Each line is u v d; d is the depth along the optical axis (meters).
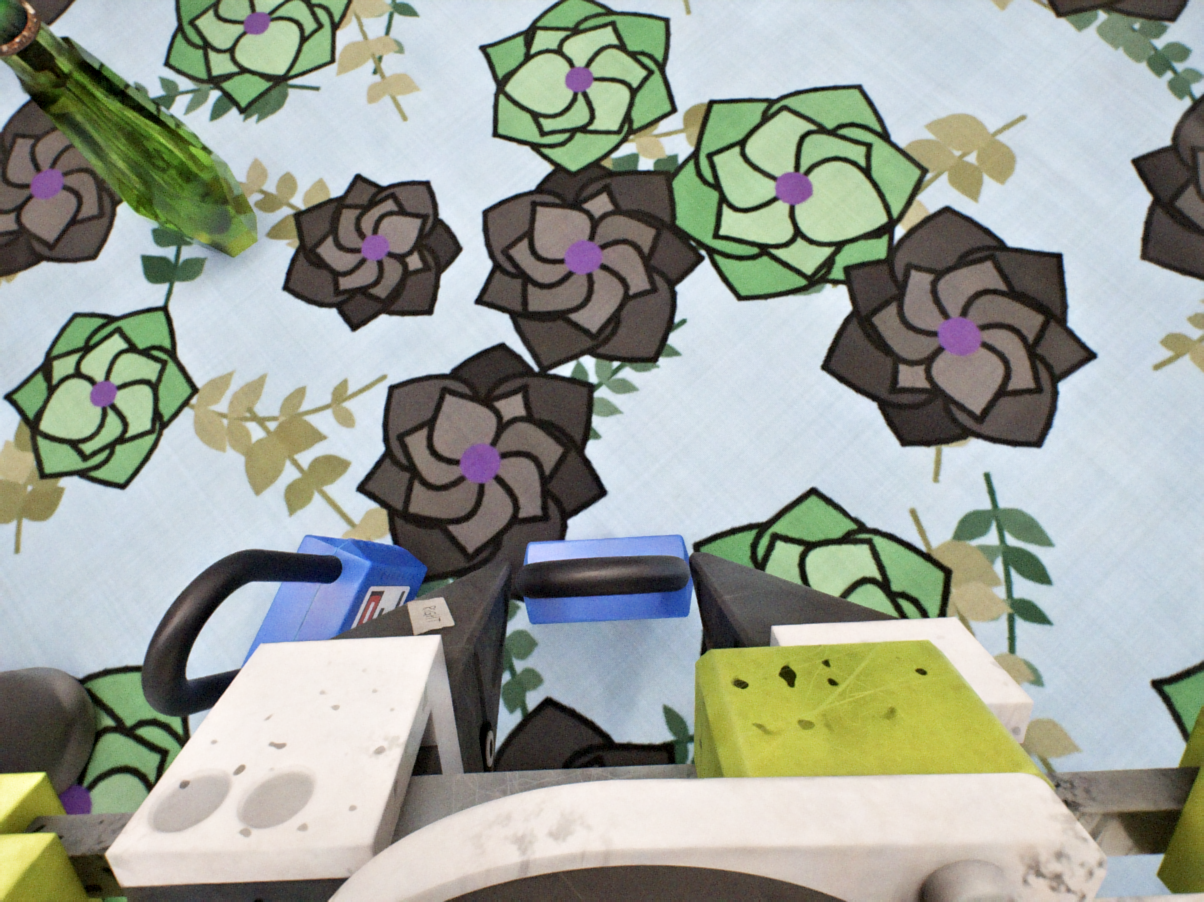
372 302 0.211
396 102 0.229
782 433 0.193
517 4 0.235
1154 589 0.176
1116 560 0.178
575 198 0.215
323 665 0.072
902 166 0.210
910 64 0.218
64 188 0.230
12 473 0.206
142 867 0.052
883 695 0.051
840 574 0.183
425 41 0.234
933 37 0.220
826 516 0.186
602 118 0.221
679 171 0.215
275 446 0.202
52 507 0.203
